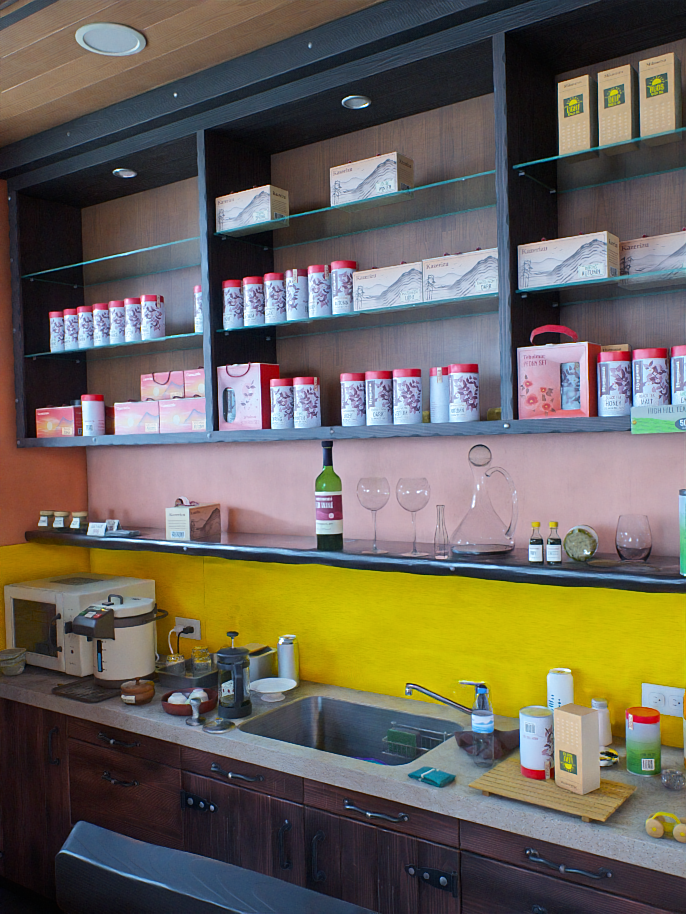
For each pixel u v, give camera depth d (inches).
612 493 84.76
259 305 96.61
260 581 111.90
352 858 79.90
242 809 87.85
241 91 92.49
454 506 95.10
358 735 98.33
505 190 76.75
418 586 97.91
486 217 90.72
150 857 53.09
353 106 92.13
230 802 88.83
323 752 82.97
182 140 101.38
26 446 119.99
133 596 117.55
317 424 92.86
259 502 111.81
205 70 94.42
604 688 85.71
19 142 114.61
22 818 110.65
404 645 99.30
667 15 74.07
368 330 99.96
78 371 128.81
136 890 52.33
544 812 68.50
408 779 75.86
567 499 87.48
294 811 83.81
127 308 108.42
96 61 91.77
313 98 89.98
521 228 78.92
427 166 94.62
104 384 127.79
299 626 108.35
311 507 106.83
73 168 111.80
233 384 97.77
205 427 100.37
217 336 99.57
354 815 79.57
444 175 93.44
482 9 76.11
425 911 75.44
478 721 77.73
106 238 126.33
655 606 82.50
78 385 128.79
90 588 114.71
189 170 112.60
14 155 115.37
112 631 105.52
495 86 76.94
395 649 100.05
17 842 111.49
